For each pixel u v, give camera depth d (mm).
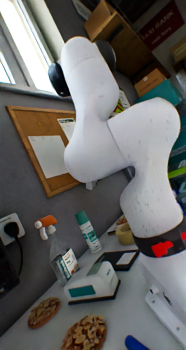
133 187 343
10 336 473
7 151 728
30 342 418
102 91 369
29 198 723
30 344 411
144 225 334
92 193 1028
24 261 620
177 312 290
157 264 319
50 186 809
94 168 353
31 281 613
